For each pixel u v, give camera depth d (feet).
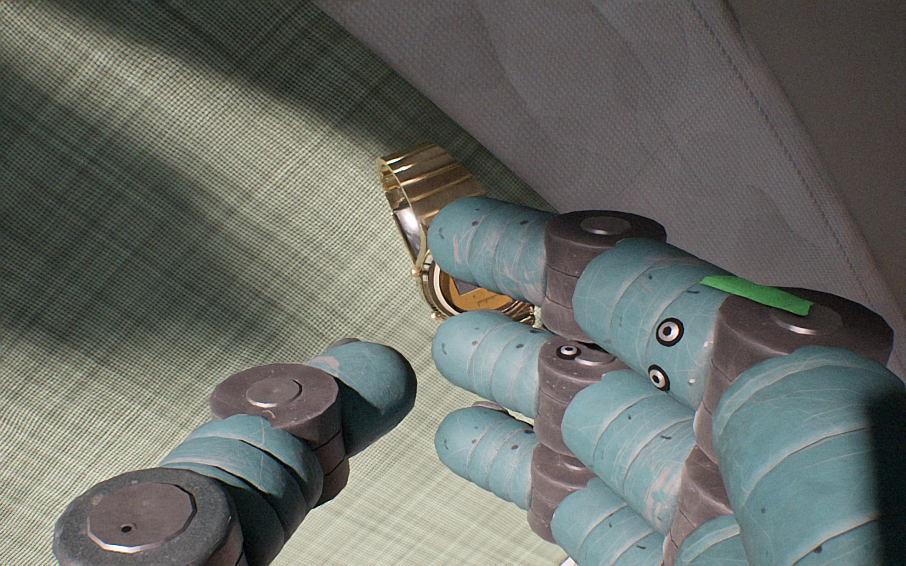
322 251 0.663
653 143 0.742
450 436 0.428
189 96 0.583
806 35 0.769
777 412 0.189
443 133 0.663
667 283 0.266
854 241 0.882
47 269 0.589
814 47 0.778
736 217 0.807
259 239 0.641
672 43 0.709
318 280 0.670
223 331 0.657
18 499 0.643
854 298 0.916
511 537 0.849
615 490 0.308
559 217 0.334
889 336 0.214
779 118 0.782
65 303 0.603
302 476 0.343
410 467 0.769
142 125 0.578
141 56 0.560
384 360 0.421
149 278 0.620
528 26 0.660
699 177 0.773
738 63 0.742
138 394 0.650
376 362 0.417
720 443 0.210
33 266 0.585
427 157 0.579
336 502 0.754
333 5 0.601
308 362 0.420
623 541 0.330
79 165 0.572
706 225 0.798
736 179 0.789
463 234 0.352
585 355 0.351
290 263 0.657
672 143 0.748
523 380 0.361
